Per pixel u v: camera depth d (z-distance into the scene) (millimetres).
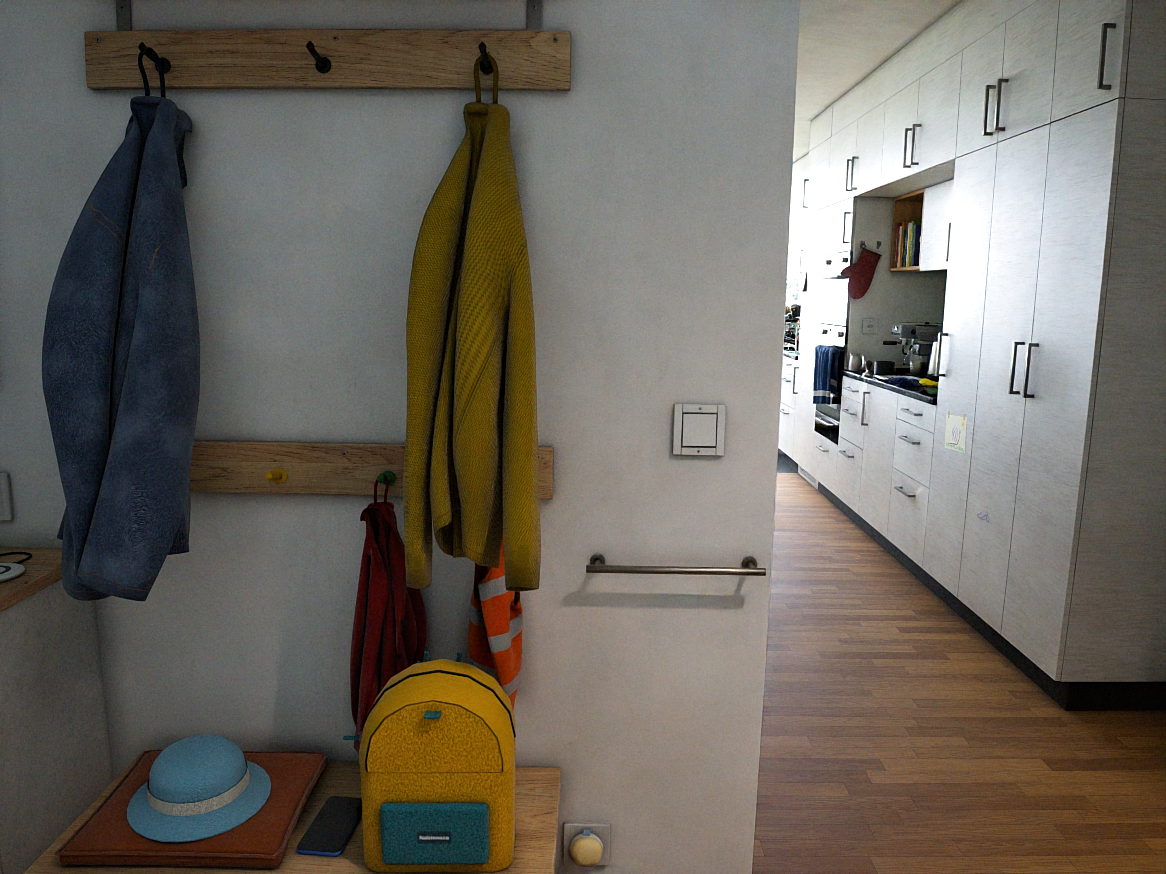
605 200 1429
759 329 1463
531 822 1423
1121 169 2514
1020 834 2141
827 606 3765
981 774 2423
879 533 4727
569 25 1382
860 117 5030
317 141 1415
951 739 2621
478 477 1254
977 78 3442
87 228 1283
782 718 2749
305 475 1490
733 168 1418
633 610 1548
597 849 1585
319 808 1446
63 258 1278
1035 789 2345
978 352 3422
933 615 3670
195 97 1404
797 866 2019
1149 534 2702
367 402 1488
